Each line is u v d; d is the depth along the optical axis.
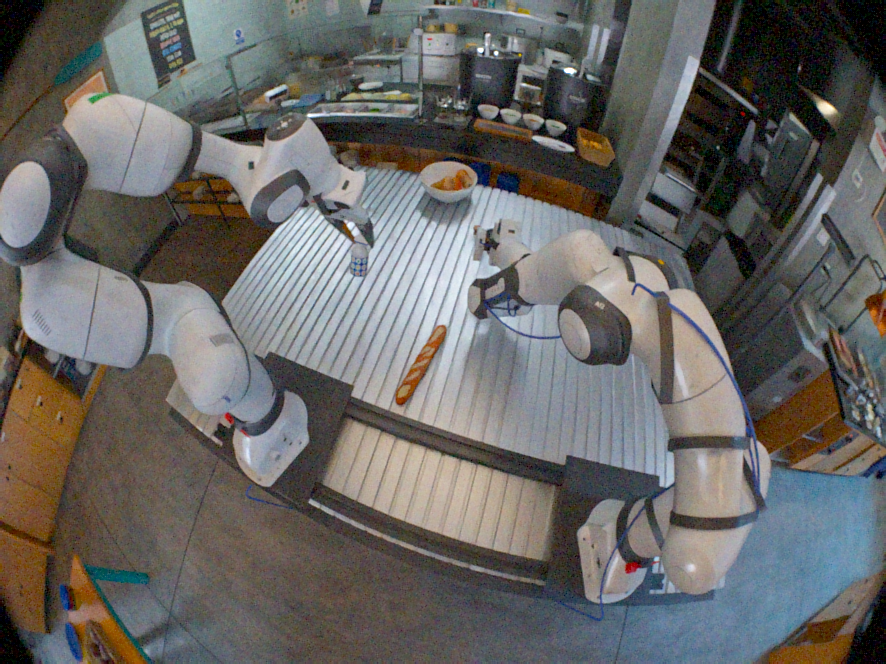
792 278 0.893
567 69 1.071
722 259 1.580
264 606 0.921
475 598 1.024
